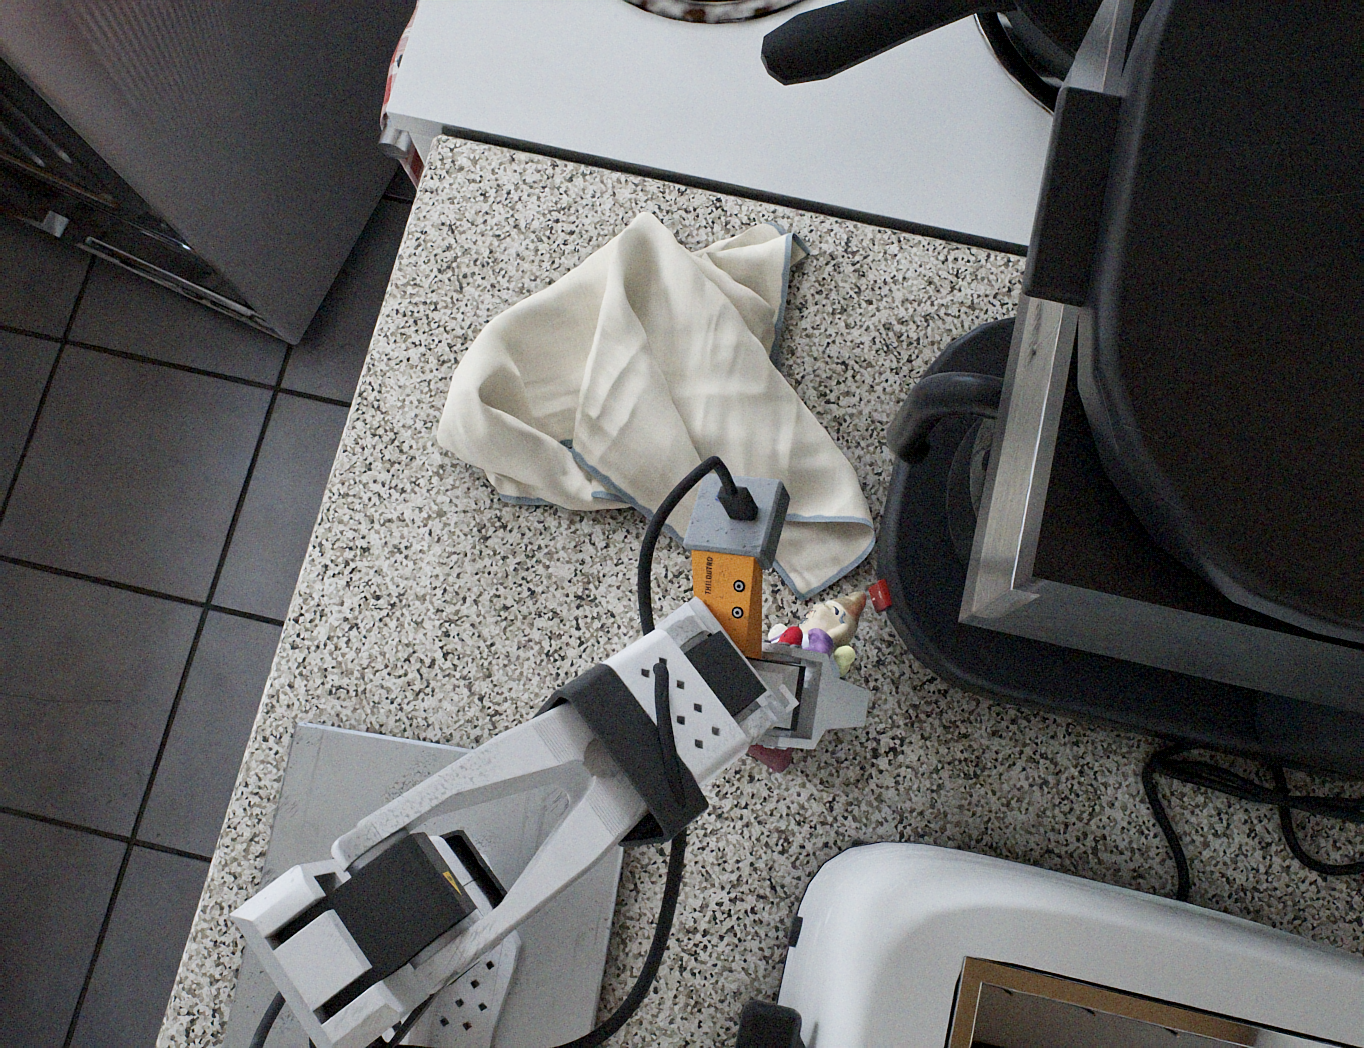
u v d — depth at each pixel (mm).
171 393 1598
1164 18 303
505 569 618
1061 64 632
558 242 656
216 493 1569
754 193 668
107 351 1613
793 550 618
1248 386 281
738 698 419
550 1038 557
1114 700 561
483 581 617
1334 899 583
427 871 334
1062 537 299
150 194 1161
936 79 675
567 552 620
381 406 637
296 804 580
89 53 1007
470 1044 543
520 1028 558
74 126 1036
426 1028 534
